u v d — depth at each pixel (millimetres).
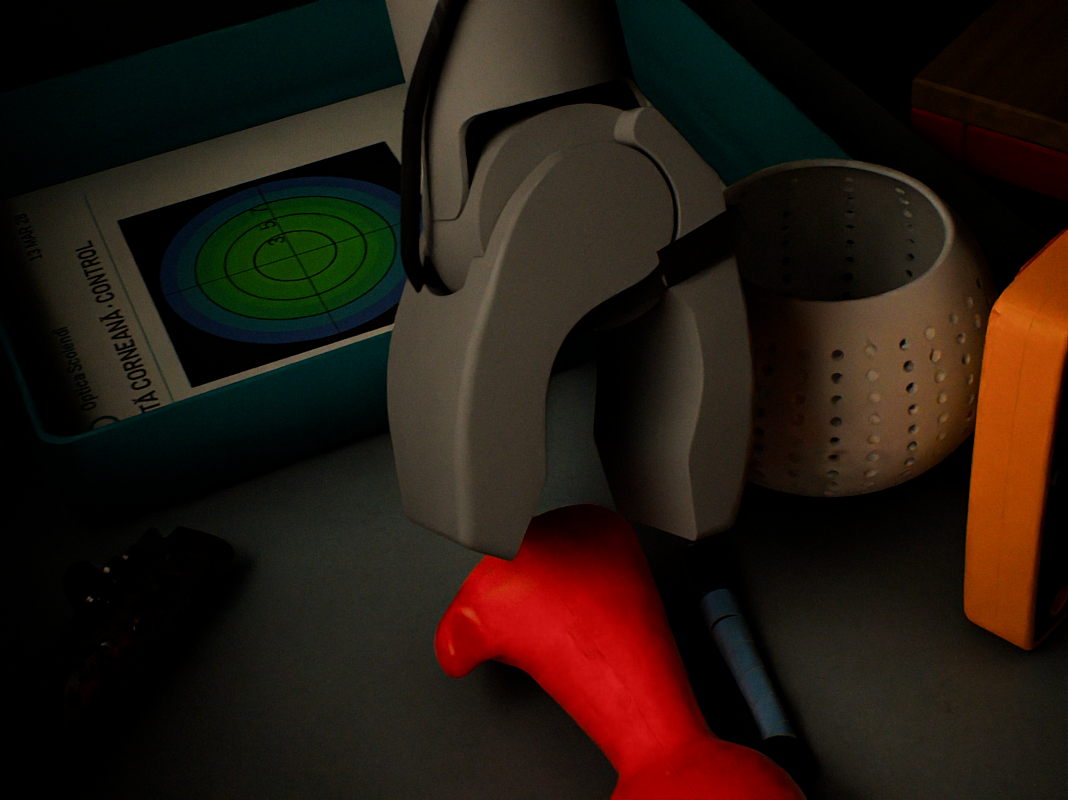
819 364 615
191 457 699
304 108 907
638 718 562
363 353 699
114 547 700
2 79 1031
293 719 630
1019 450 558
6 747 634
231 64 889
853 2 2567
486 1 532
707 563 649
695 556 652
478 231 537
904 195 678
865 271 718
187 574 652
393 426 590
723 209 543
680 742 551
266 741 624
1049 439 548
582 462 708
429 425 554
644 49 904
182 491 708
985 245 780
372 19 903
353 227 828
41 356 783
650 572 614
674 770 537
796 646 631
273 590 675
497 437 531
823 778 590
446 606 661
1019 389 545
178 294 805
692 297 542
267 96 904
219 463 706
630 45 914
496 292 525
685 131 859
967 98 858
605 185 532
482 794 599
